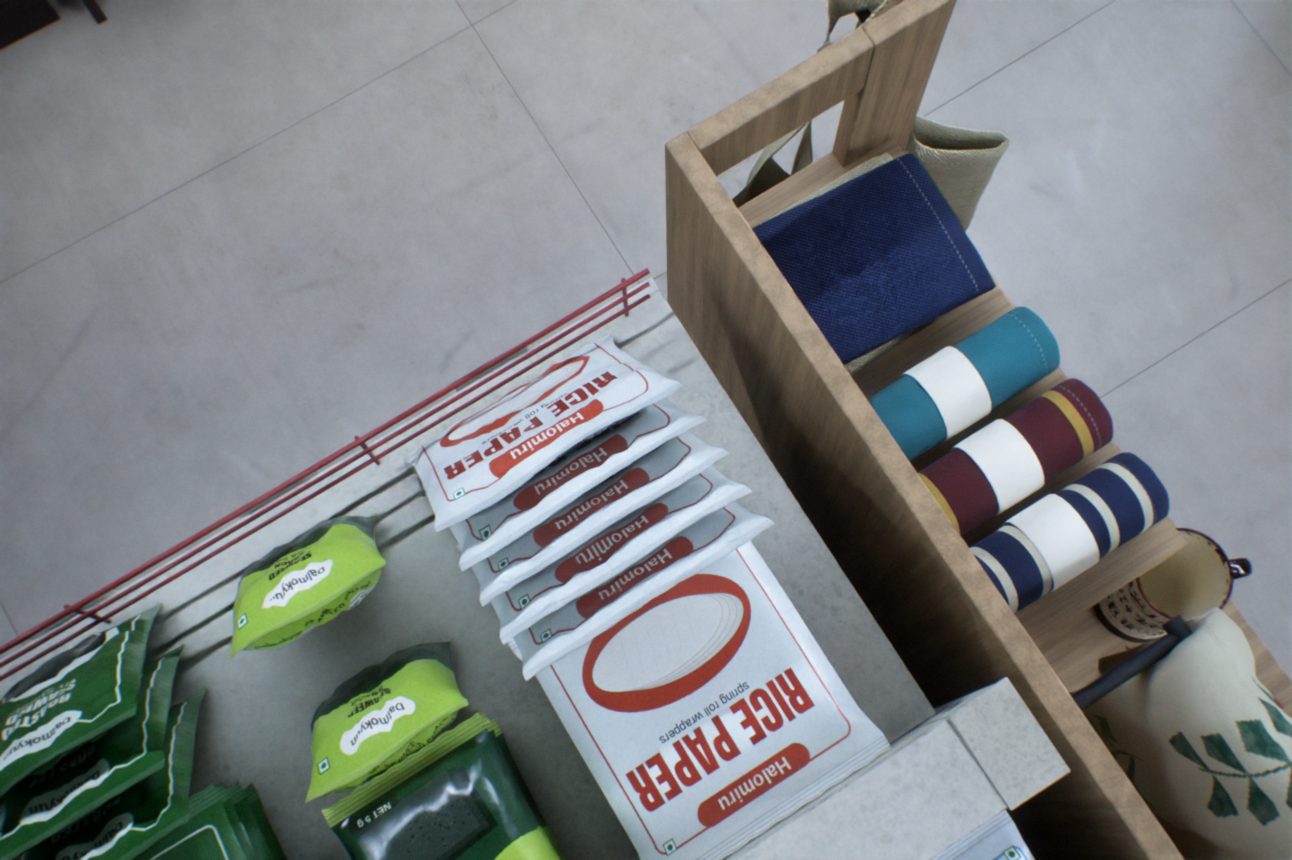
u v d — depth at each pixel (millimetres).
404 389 2506
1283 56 2638
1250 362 2501
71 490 2469
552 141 2617
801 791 875
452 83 2647
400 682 865
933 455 1119
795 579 981
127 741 822
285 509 974
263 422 2494
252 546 991
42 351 2529
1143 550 1099
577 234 2573
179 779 832
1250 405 2482
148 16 2684
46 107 2641
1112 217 2568
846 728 879
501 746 933
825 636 971
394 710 842
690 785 867
